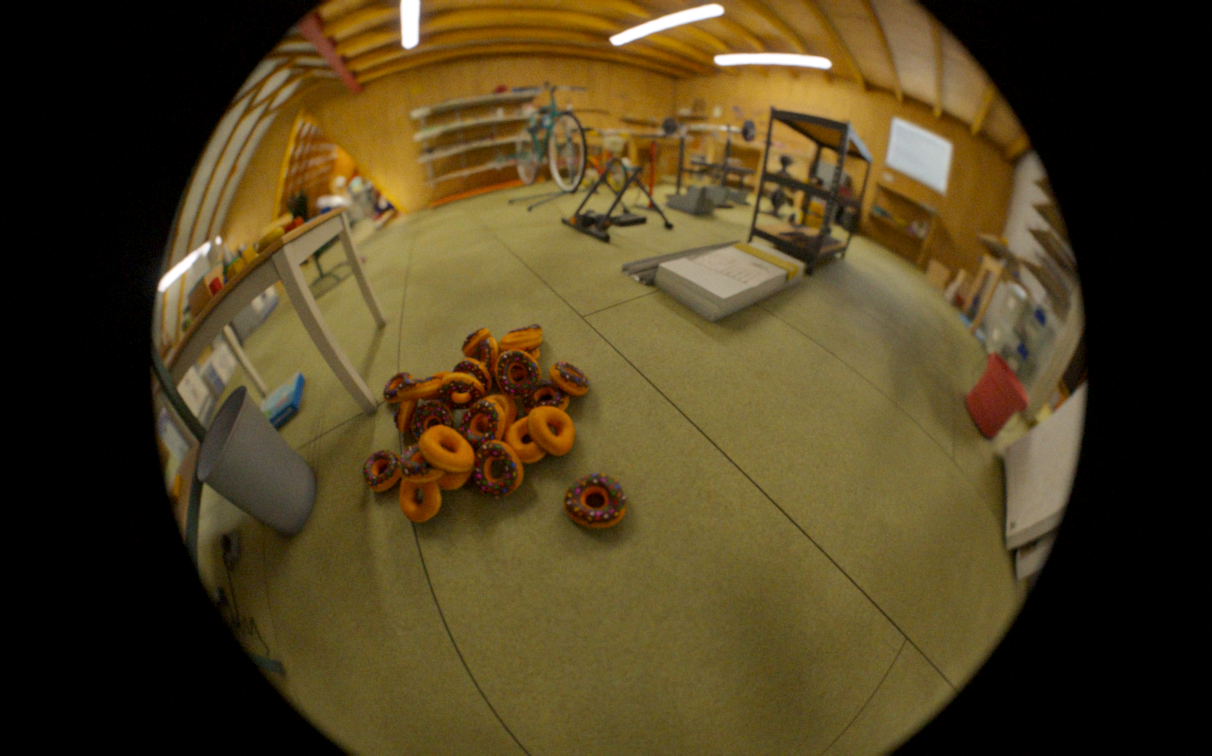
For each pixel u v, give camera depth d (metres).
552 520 0.414
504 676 0.213
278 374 0.626
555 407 0.555
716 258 1.028
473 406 0.484
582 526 0.410
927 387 0.625
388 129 2.138
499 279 1.073
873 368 0.698
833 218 2.945
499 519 0.407
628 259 1.210
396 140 2.339
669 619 0.298
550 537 0.393
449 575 0.321
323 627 0.147
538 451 0.473
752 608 0.295
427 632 0.237
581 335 0.782
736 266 0.979
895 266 1.881
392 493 0.408
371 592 0.253
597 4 1.174
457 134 2.881
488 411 0.479
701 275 0.896
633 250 1.302
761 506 0.424
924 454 0.440
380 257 1.588
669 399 0.614
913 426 0.513
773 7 0.810
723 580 0.336
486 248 1.401
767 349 0.751
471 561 0.346
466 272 1.155
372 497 0.391
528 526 0.403
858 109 1.836
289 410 0.475
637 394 0.624
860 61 1.008
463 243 1.527
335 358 0.419
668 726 0.161
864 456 0.473
